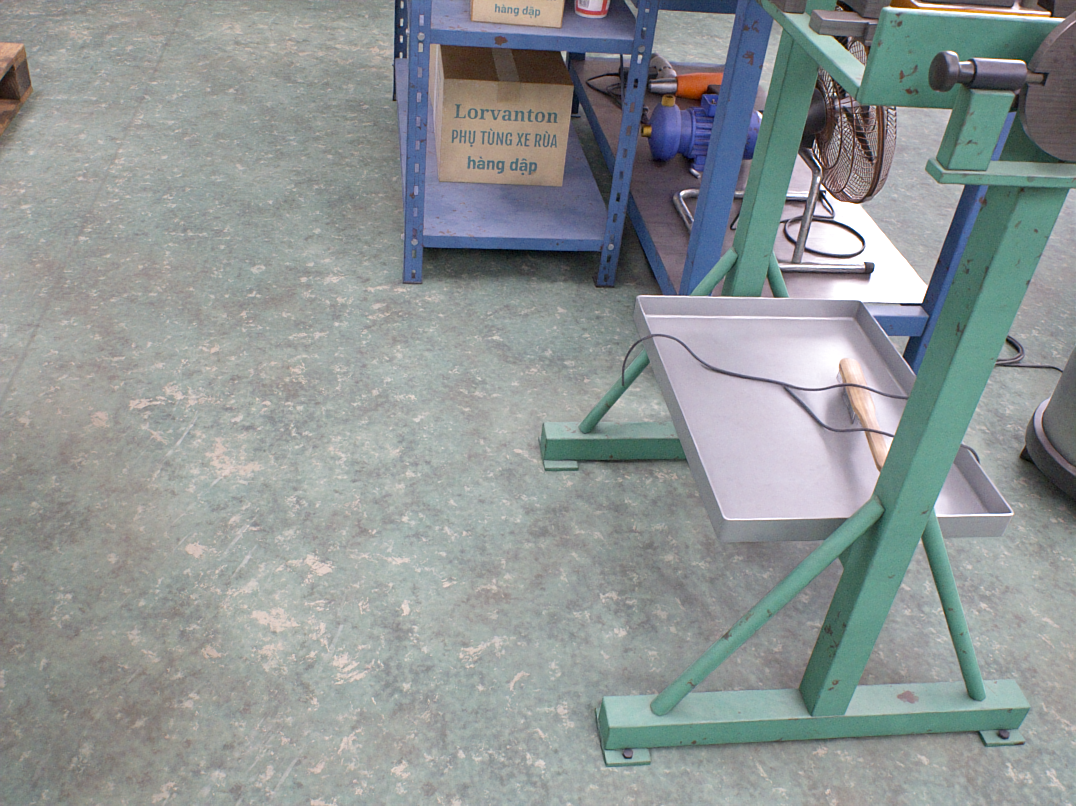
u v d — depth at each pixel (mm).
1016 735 1477
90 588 1544
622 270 2477
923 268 2633
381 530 1699
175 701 1401
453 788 1336
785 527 1275
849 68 996
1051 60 861
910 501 1181
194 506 1703
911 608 1670
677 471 1892
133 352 2029
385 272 2366
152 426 1855
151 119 2922
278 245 2419
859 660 1345
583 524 1756
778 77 1517
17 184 2539
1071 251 2795
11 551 1588
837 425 1495
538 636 1551
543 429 1869
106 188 2565
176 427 1859
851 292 2133
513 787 1345
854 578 1279
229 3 3818
